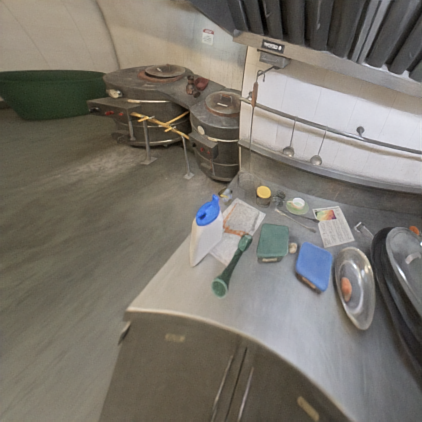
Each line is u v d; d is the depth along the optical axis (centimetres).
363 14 62.4
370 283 74.2
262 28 78.9
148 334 68.3
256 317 64.5
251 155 120.9
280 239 77.7
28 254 122.3
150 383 73.7
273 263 74.9
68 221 131.7
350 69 79.8
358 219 110.7
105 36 232.7
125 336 69.1
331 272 77.4
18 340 104.2
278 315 65.6
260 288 68.7
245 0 65.2
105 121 203.8
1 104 208.1
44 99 191.5
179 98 156.4
